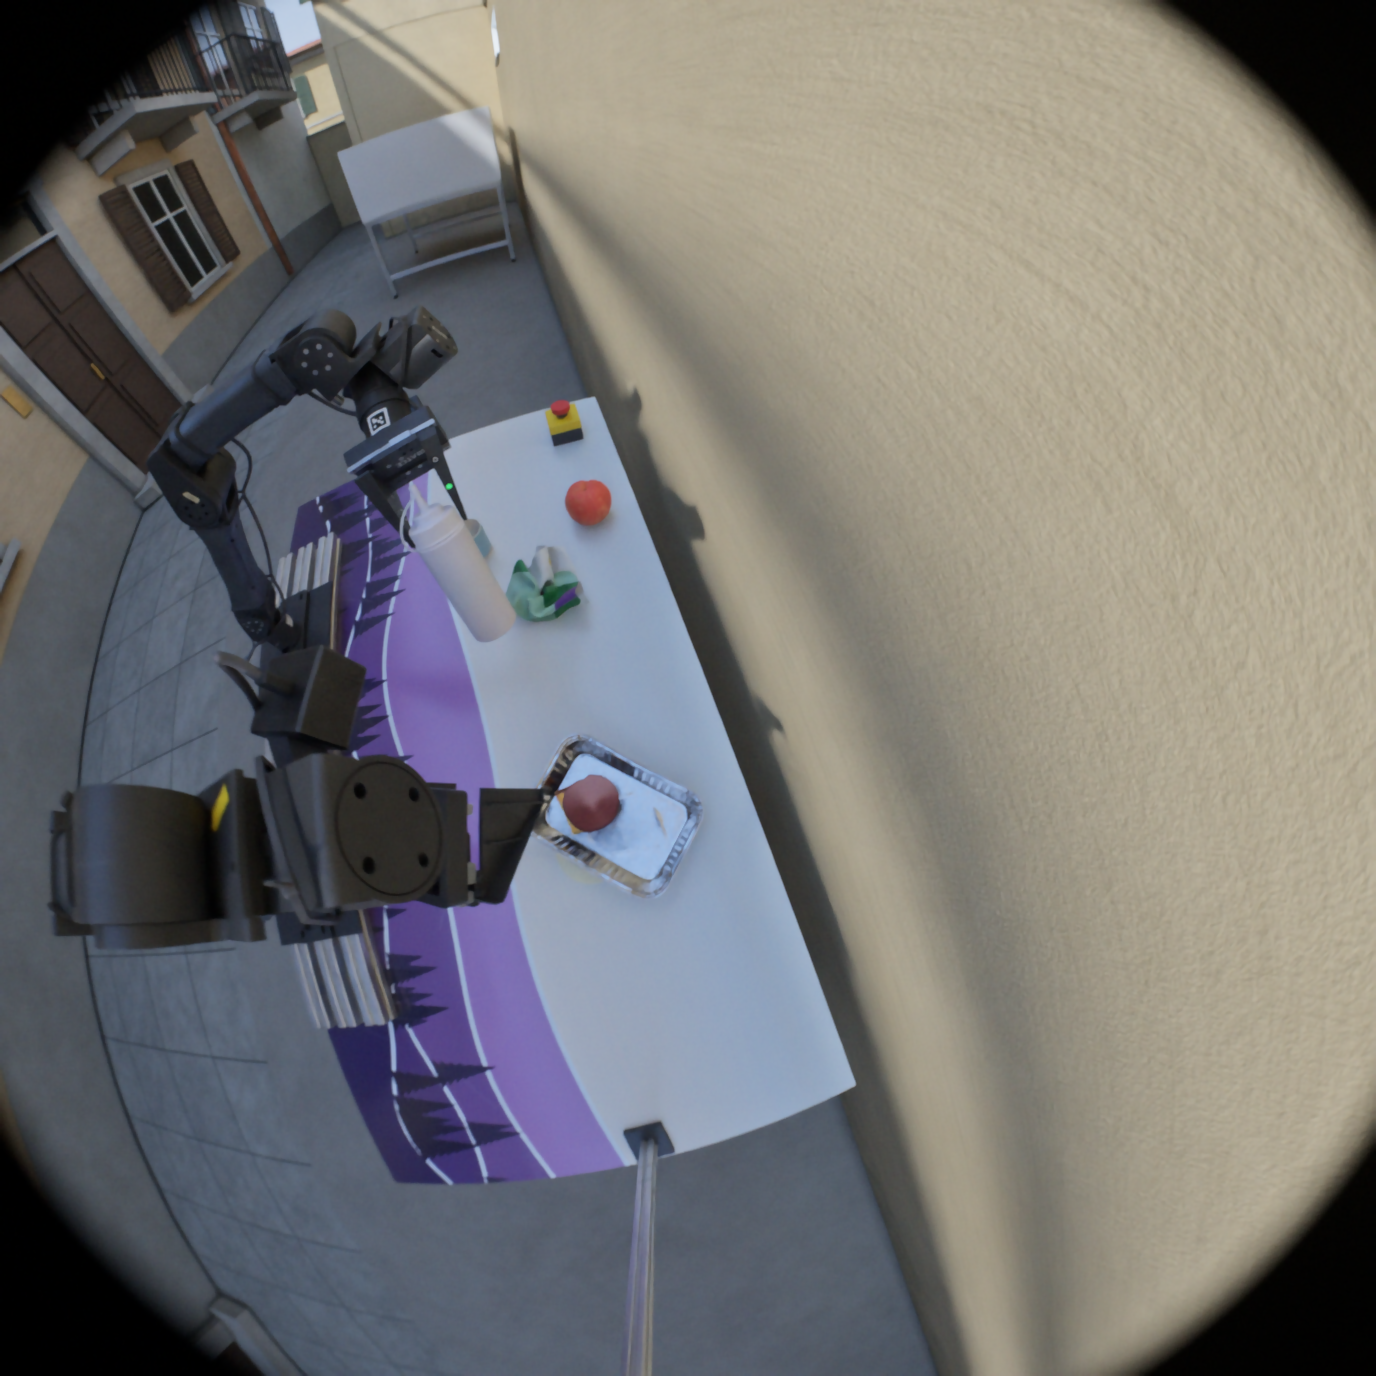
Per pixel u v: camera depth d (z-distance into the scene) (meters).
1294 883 0.059
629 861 0.564
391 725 0.608
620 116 0.355
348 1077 0.401
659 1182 0.878
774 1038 0.483
